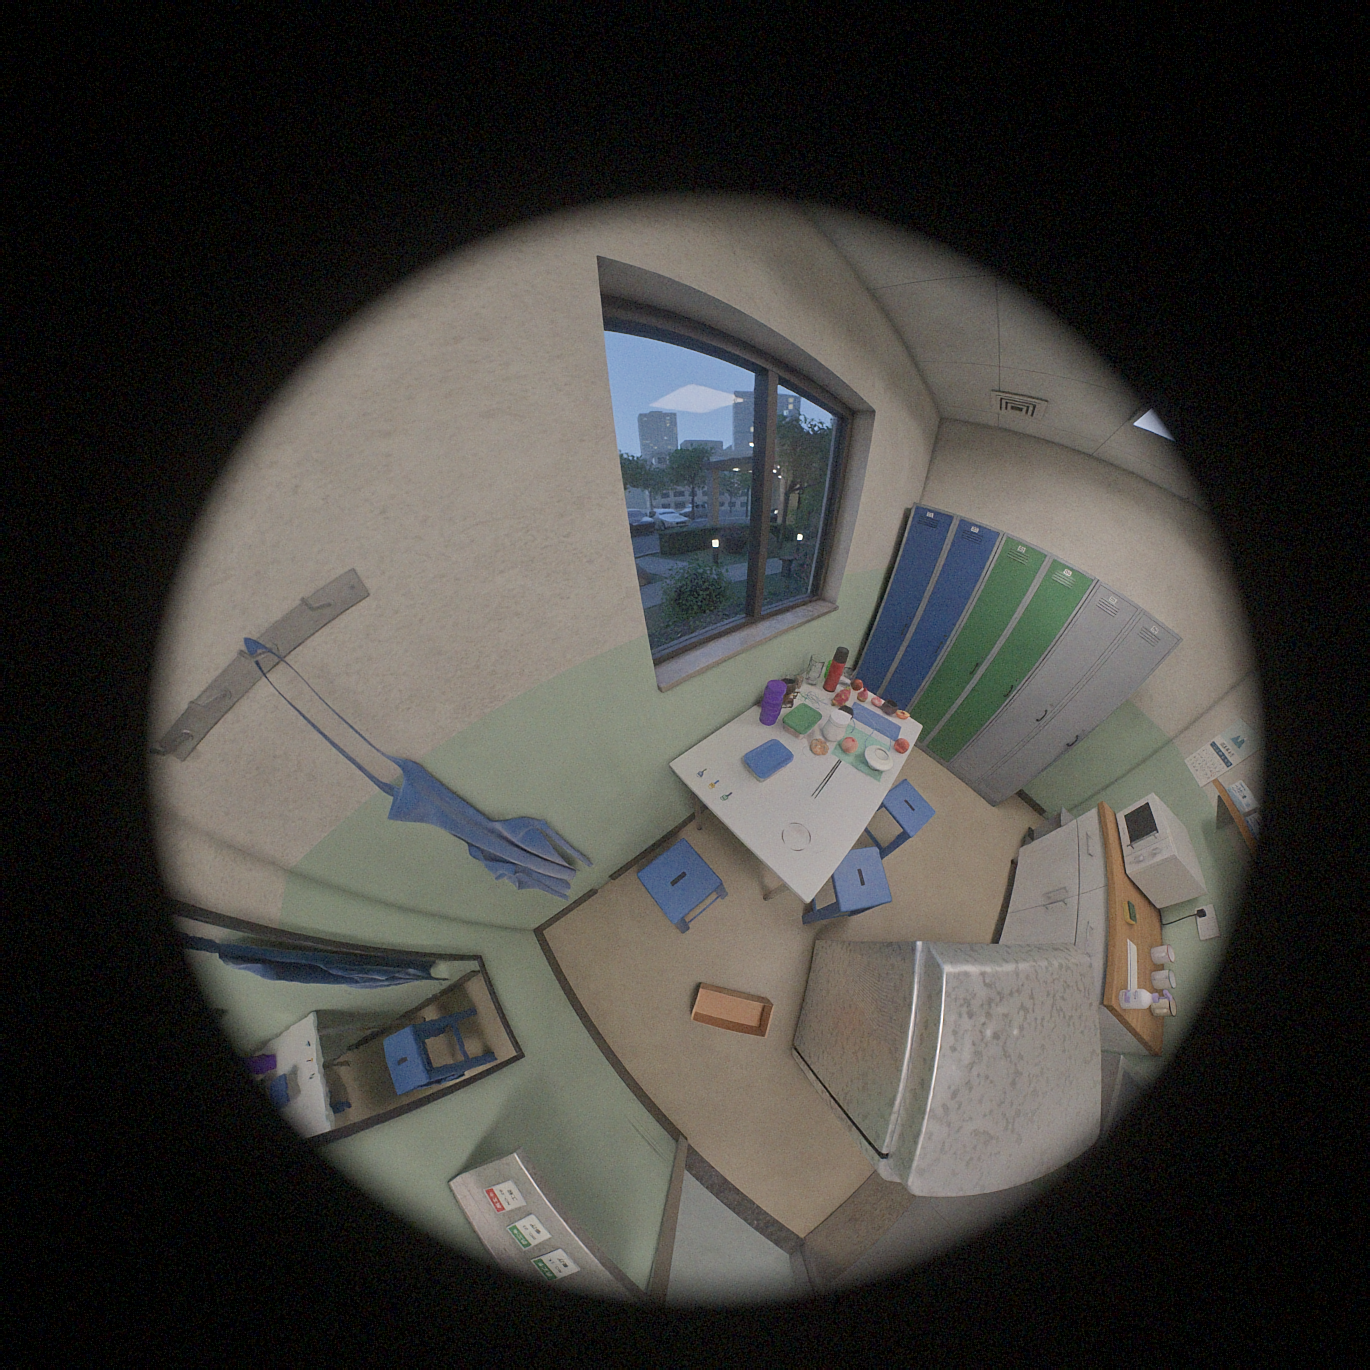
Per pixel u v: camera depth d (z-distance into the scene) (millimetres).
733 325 196
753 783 1001
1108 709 600
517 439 207
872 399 441
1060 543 605
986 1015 265
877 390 414
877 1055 377
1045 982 252
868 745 1103
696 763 1070
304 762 193
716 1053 827
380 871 392
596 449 288
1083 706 737
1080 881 561
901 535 1296
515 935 966
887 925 1162
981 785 1579
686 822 1621
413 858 465
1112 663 513
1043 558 620
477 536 272
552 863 833
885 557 1327
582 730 688
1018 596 842
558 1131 292
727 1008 974
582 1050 693
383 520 155
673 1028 912
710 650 902
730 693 1089
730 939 1207
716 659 862
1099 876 464
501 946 819
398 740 340
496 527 283
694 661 857
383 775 338
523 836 677
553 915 1199
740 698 1170
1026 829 1360
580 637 527
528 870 763
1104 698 608
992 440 547
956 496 958
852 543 985
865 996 566
